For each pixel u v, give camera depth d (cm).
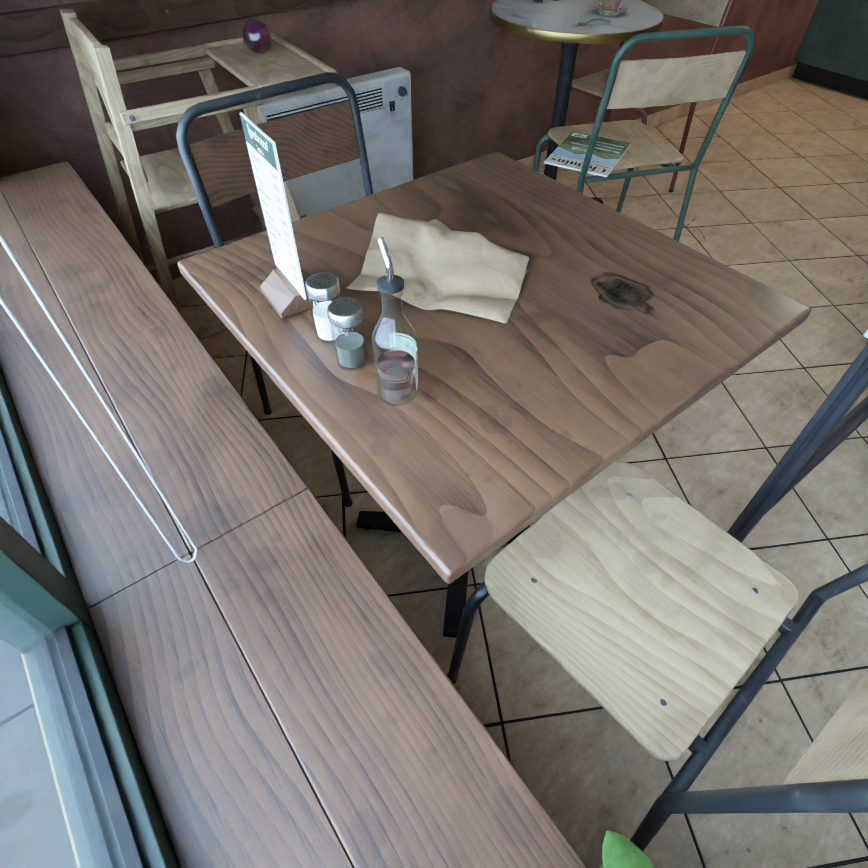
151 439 81.1
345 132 132.4
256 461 78.5
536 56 241.3
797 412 172.2
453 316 81.6
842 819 103.7
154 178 150.2
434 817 51.4
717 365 75.0
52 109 154.1
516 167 114.3
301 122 125.5
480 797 52.5
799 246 235.7
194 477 76.6
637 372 74.0
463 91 229.8
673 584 85.5
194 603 64.8
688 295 85.5
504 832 50.7
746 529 127.3
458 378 73.0
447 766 54.1
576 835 101.9
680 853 100.3
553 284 87.1
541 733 112.9
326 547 69.7
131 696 58.1
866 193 267.7
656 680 76.2
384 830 50.8
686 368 74.6
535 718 114.9
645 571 86.8
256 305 83.0
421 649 61.5
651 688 75.5
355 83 191.9
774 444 163.6
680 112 326.5
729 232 242.8
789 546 141.4
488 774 53.7
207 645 61.6
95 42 119.9
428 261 88.0
